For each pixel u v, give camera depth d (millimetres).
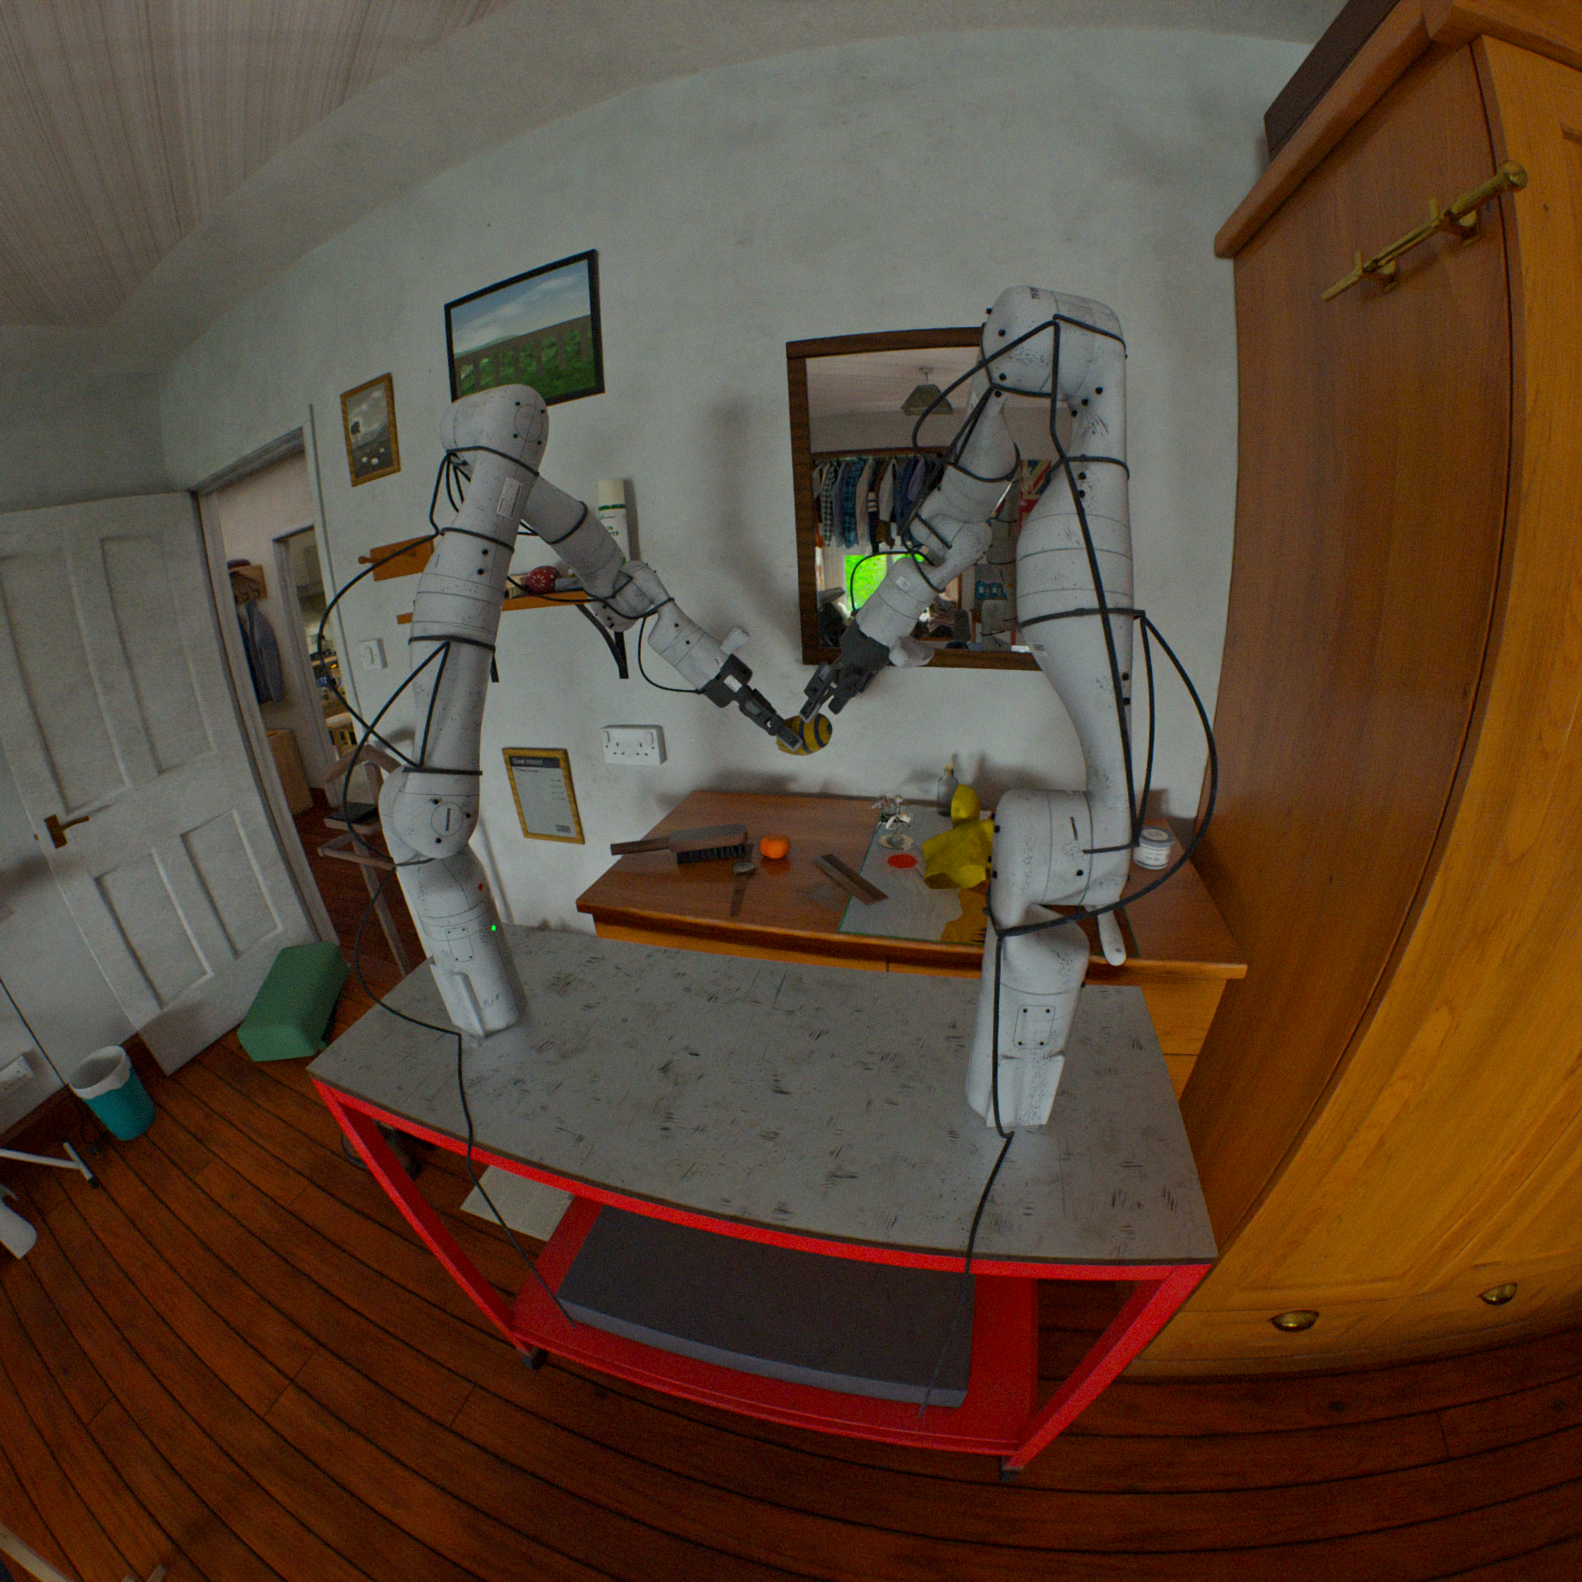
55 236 569
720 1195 492
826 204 868
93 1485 410
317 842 3454
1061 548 412
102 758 1383
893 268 895
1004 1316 888
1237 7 458
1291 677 734
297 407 1300
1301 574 688
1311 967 634
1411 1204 562
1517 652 335
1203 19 507
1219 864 976
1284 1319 698
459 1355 952
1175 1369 833
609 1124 566
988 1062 531
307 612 5832
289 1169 1331
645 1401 911
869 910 905
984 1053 534
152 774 1554
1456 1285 597
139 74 346
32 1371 546
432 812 570
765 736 1316
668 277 988
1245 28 496
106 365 1173
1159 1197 442
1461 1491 409
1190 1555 523
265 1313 930
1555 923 391
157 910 1585
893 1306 857
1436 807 428
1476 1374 592
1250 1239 651
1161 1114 525
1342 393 521
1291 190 485
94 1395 582
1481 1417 510
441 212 1006
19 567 1034
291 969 1908
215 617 1752
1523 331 240
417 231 1035
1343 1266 635
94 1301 783
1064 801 448
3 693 1041
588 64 726
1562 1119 448
